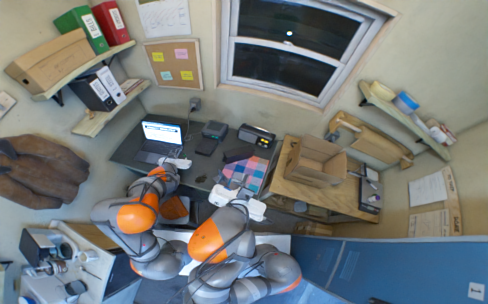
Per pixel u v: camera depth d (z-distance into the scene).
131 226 0.382
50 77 0.260
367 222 0.953
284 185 0.914
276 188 0.907
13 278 0.304
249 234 0.361
